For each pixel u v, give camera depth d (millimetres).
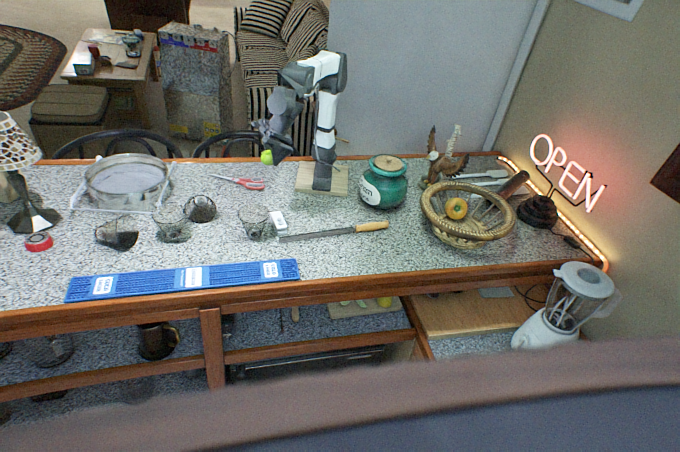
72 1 6165
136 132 1949
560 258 1495
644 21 1368
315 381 85
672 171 1224
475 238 1371
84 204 1457
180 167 1673
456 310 1612
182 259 1312
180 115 3730
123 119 4000
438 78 2017
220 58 3492
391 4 1894
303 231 1463
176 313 1242
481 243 1484
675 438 86
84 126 3200
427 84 2045
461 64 1958
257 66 4081
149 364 1352
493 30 1853
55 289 1188
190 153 3697
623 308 1464
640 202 1384
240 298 1262
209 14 6573
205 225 1437
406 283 1381
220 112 3674
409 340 1628
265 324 1514
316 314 1568
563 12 1645
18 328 1154
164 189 1453
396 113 2163
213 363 1404
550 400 87
